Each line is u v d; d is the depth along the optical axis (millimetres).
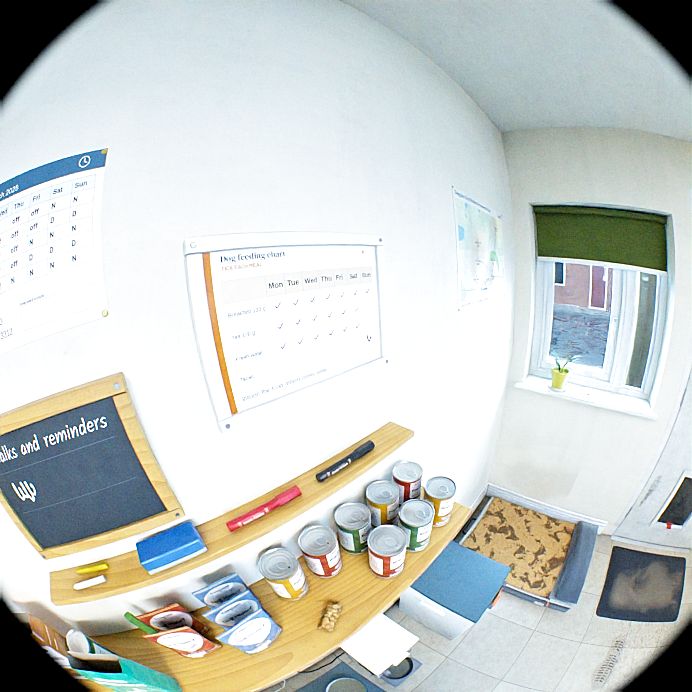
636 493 786
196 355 300
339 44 309
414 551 471
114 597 177
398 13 299
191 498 307
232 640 203
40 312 145
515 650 501
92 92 92
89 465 190
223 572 345
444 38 389
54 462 152
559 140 780
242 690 139
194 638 188
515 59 398
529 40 273
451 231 676
